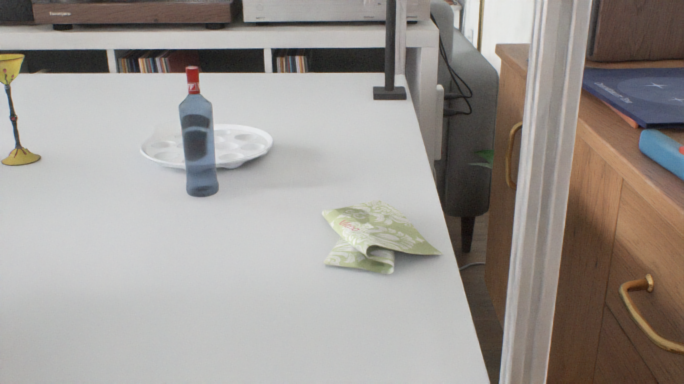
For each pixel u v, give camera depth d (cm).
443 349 57.4
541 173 33.3
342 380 53.8
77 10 160.3
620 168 83.2
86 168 97.8
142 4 159.8
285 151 103.8
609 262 90.1
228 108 126.1
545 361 37.2
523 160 34.5
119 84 143.7
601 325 93.4
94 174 95.6
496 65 356.6
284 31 161.4
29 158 100.1
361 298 65.0
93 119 120.2
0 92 138.2
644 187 76.6
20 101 131.7
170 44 162.5
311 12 165.6
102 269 70.6
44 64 202.5
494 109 207.3
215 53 201.1
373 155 101.9
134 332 60.1
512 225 141.5
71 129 114.9
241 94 135.3
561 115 32.4
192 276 69.1
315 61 201.3
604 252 91.7
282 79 146.7
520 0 308.0
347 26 166.7
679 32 130.6
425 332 59.7
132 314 62.7
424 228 78.8
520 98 134.6
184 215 82.7
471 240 228.2
